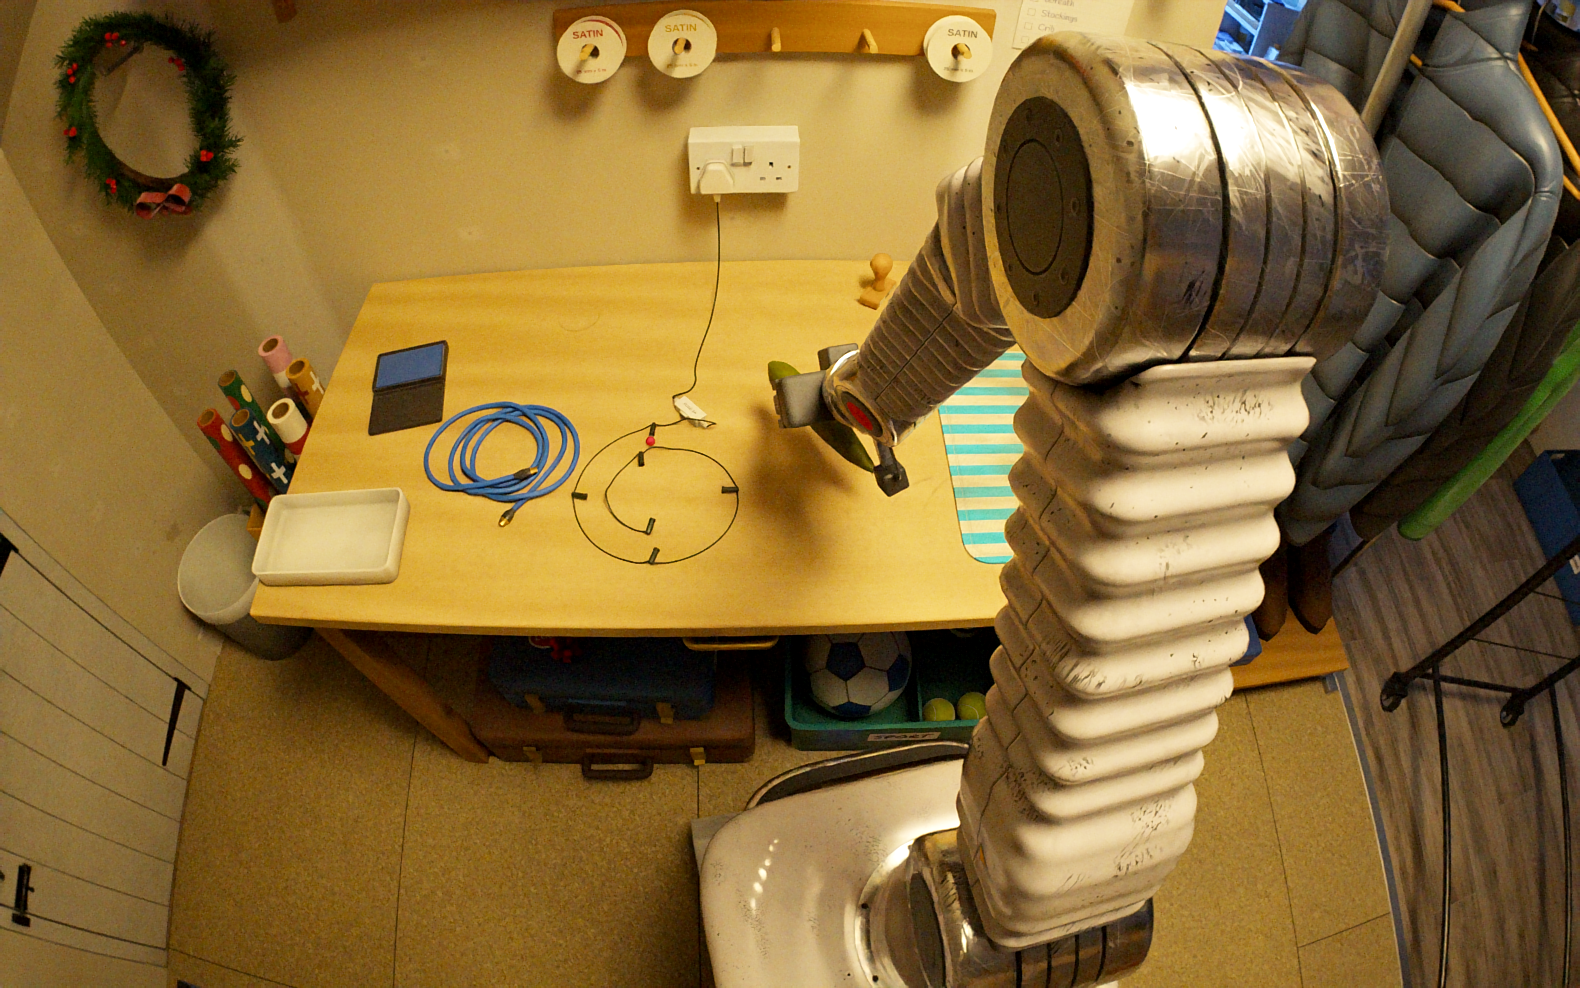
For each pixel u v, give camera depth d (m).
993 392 1.019
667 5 0.814
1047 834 0.291
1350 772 1.421
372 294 1.114
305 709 1.439
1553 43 0.489
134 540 1.215
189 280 1.065
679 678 1.243
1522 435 0.719
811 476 0.935
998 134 0.234
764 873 0.591
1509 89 0.458
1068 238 0.196
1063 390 0.238
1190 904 1.278
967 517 0.903
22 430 0.886
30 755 0.824
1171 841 0.298
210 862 1.200
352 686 1.483
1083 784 0.280
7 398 0.843
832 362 0.727
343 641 0.926
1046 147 0.201
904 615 0.832
